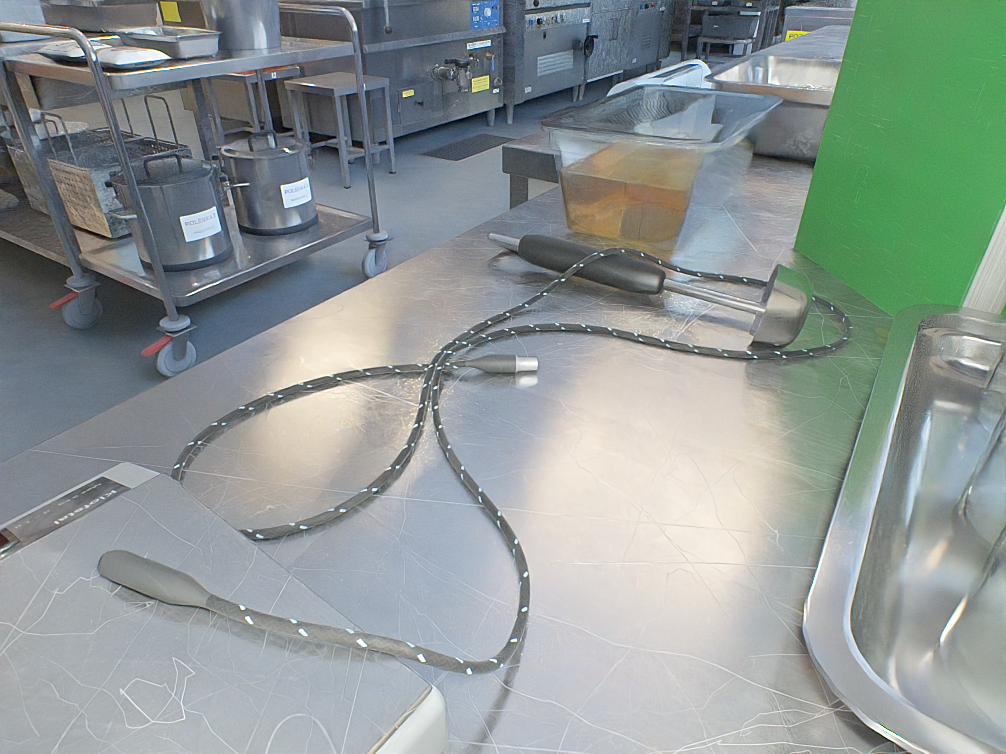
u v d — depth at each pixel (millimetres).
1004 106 381
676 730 227
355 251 2853
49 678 199
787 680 243
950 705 231
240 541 245
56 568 234
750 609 269
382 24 3668
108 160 2591
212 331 2250
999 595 270
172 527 251
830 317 485
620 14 5747
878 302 498
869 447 295
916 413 371
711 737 225
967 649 249
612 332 460
